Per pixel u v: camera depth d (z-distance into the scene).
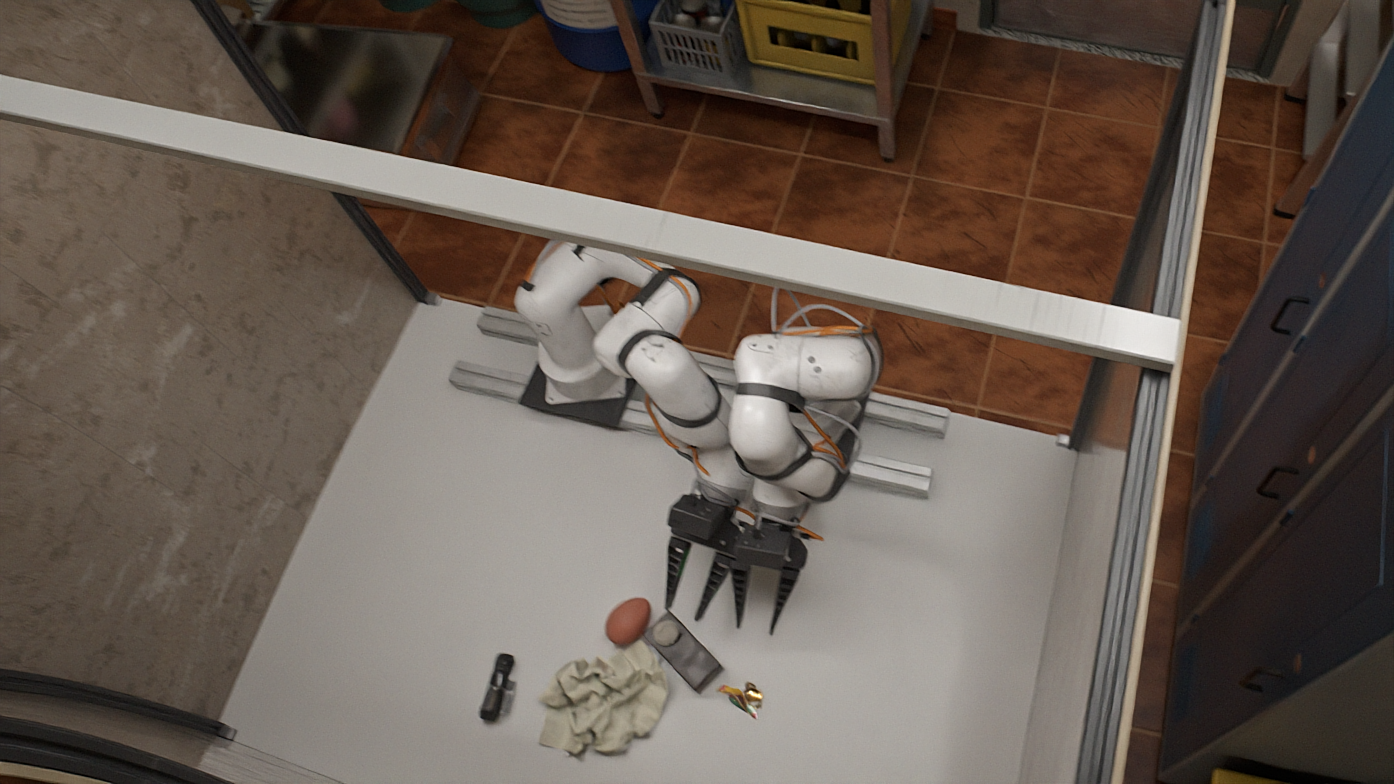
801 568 1.611
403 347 1.940
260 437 1.623
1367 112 1.654
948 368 2.813
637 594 1.729
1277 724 1.560
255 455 1.618
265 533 1.673
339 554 1.755
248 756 1.346
